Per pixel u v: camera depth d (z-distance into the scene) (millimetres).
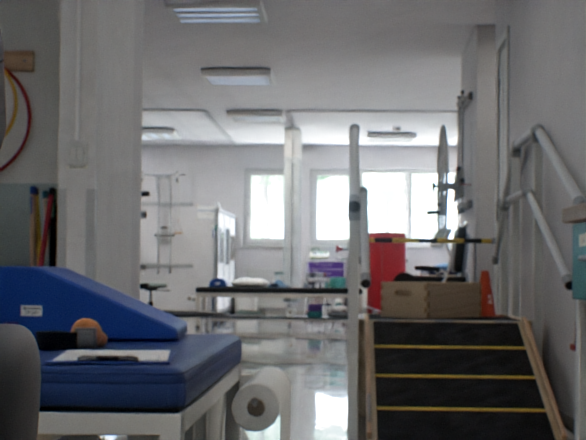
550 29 5644
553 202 5522
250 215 17890
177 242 17858
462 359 5253
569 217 2266
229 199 17848
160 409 2212
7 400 769
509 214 7060
